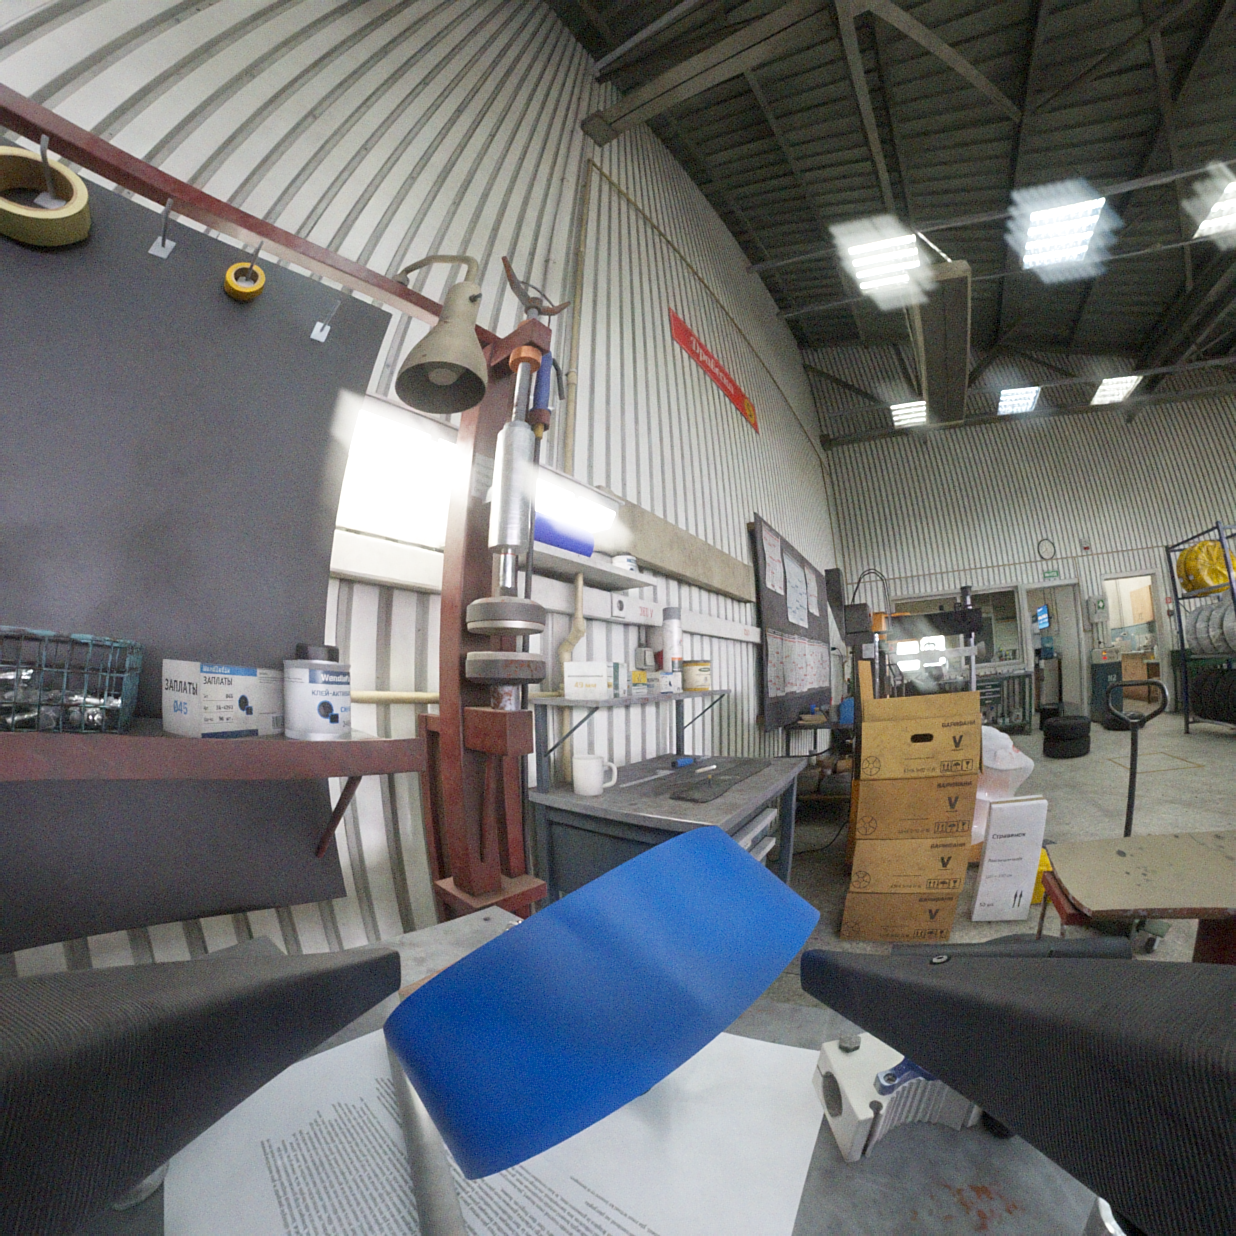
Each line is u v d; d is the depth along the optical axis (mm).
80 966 237
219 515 361
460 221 1055
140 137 275
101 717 161
